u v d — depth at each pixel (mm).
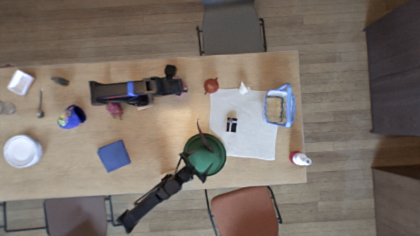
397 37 1704
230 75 1359
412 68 1599
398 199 1759
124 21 2092
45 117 1356
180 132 1354
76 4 2095
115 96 939
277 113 1349
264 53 1361
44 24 2092
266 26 2090
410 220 1665
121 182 1350
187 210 2065
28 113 1357
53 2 2095
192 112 1356
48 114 1356
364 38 2088
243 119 1353
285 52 1361
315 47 2087
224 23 1653
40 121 1356
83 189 1349
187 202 2066
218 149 1316
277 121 1346
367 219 2063
